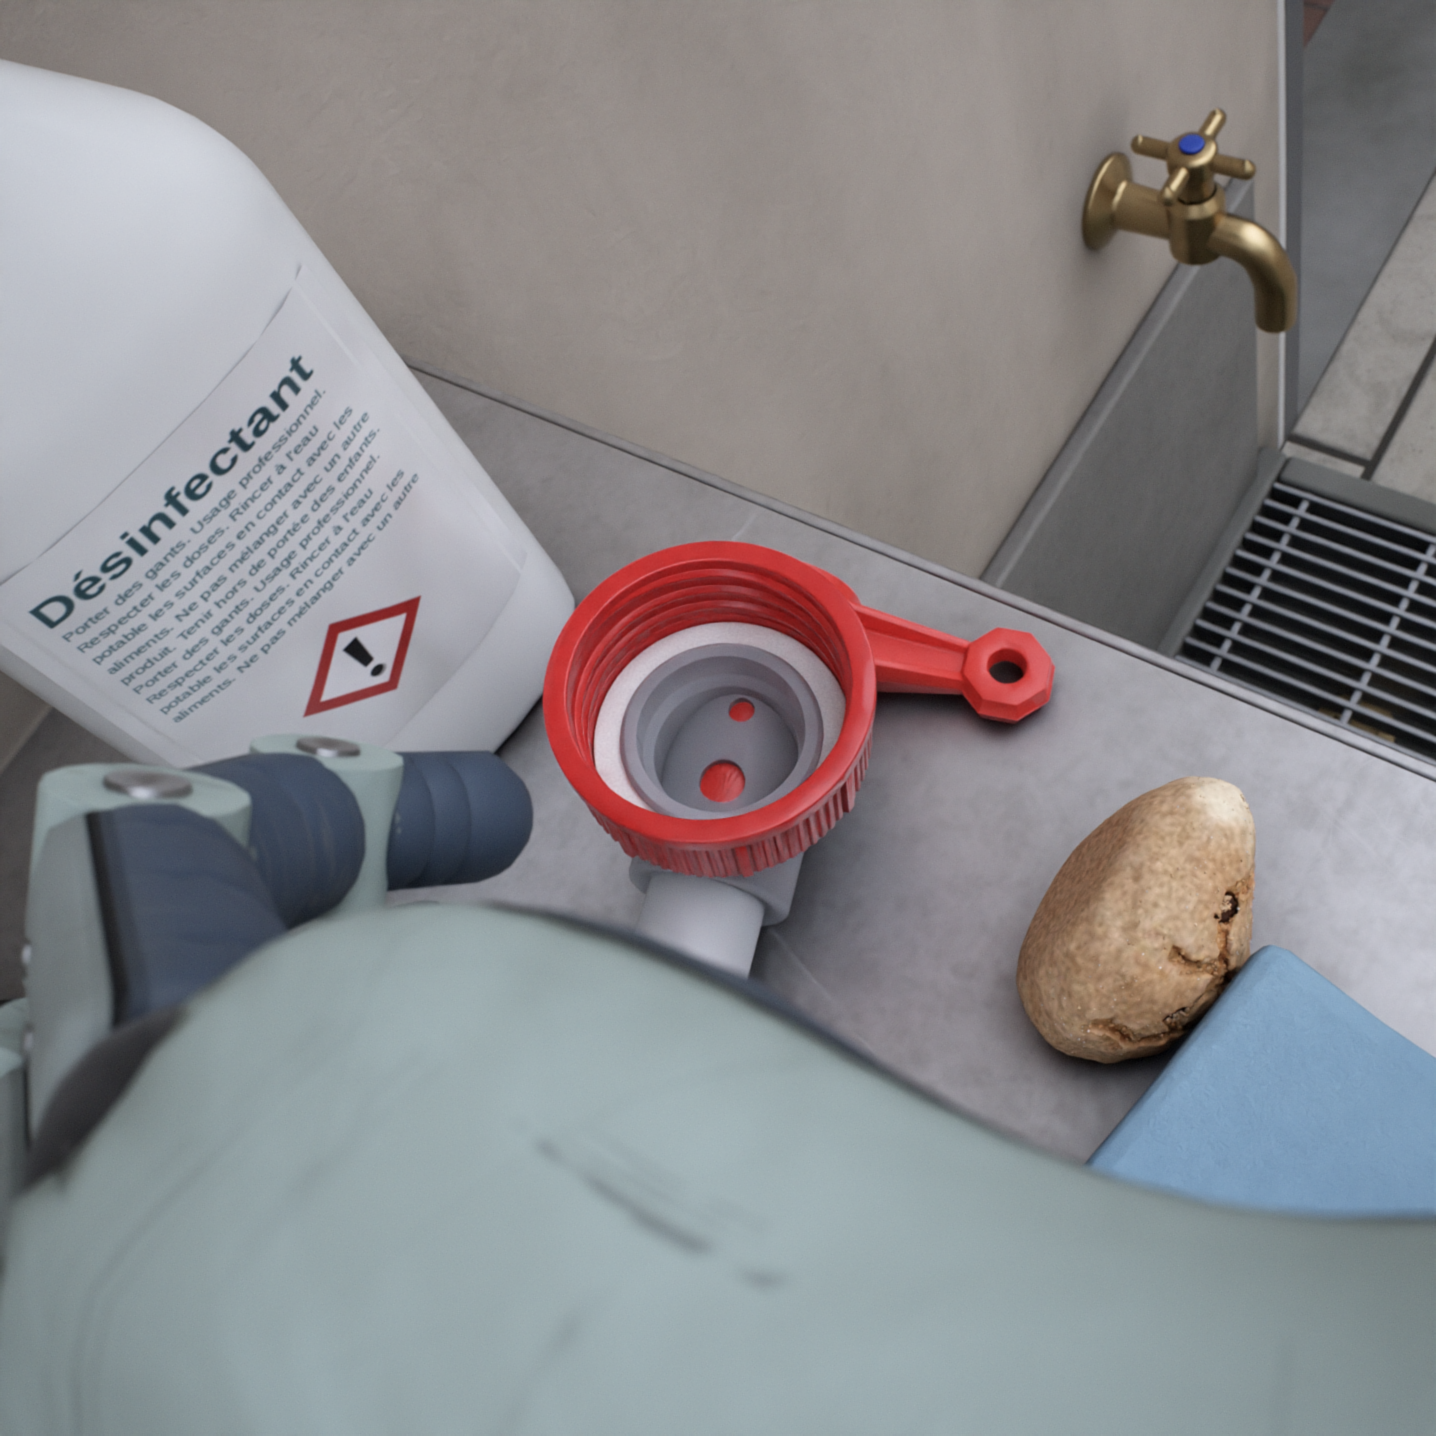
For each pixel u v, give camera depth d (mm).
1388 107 1504
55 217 215
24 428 225
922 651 317
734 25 525
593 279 520
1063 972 254
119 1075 53
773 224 592
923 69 634
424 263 455
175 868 73
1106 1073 276
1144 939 244
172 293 231
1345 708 1159
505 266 483
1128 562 1075
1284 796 290
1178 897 244
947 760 316
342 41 398
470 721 337
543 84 464
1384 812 282
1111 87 787
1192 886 244
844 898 309
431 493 296
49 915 70
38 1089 58
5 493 228
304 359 257
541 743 350
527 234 485
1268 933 279
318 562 280
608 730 286
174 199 228
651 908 290
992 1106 280
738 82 539
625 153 507
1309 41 1580
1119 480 992
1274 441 1333
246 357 246
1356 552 1212
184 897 69
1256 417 1202
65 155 215
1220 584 1254
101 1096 52
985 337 782
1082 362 901
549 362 519
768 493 670
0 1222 72
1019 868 300
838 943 305
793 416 661
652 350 562
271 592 276
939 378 758
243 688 285
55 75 224
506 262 483
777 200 588
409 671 313
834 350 667
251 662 282
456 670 324
